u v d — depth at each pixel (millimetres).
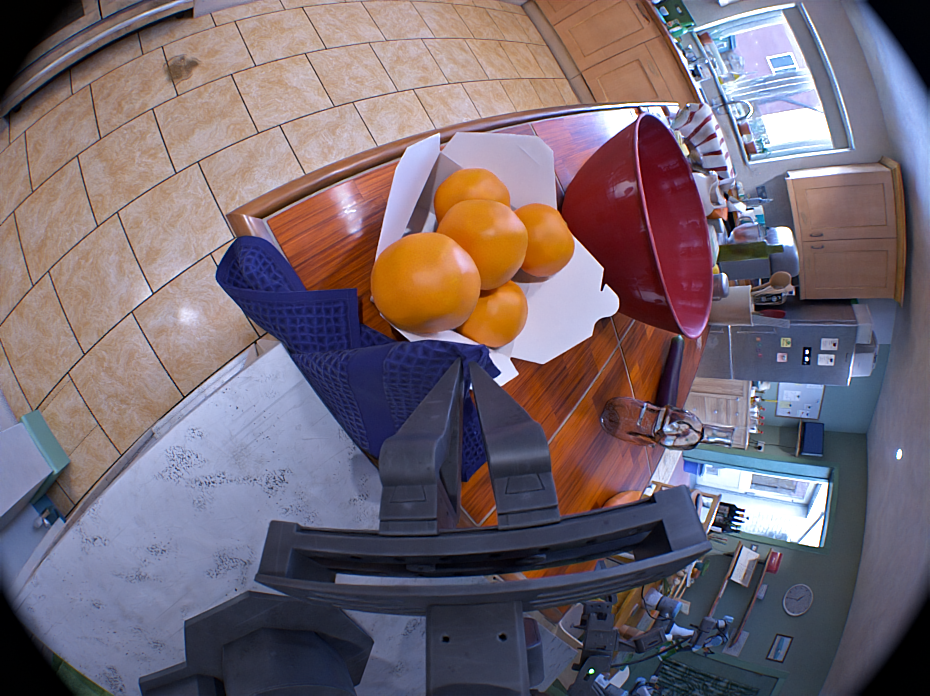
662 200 433
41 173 344
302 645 195
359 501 271
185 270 781
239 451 211
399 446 107
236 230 202
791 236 800
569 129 433
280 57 858
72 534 102
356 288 232
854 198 1045
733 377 2567
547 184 255
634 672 1610
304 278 230
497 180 221
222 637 167
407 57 1197
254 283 200
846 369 1425
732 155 1840
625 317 519
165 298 743
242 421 213
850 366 1386
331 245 241
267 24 782
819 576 1223
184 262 776
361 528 271
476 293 170
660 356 625
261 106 859
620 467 532
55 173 392
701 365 2564
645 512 84
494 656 63
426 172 210
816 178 1228
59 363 490
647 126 322
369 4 1036
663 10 1236
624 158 263
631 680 1556
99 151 502
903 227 752
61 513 421
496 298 229
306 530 97
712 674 1211
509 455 100
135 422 673
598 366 467
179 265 766
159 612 140
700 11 1193
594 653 310
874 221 975
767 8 797
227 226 855
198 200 781
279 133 920
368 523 275
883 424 1310
